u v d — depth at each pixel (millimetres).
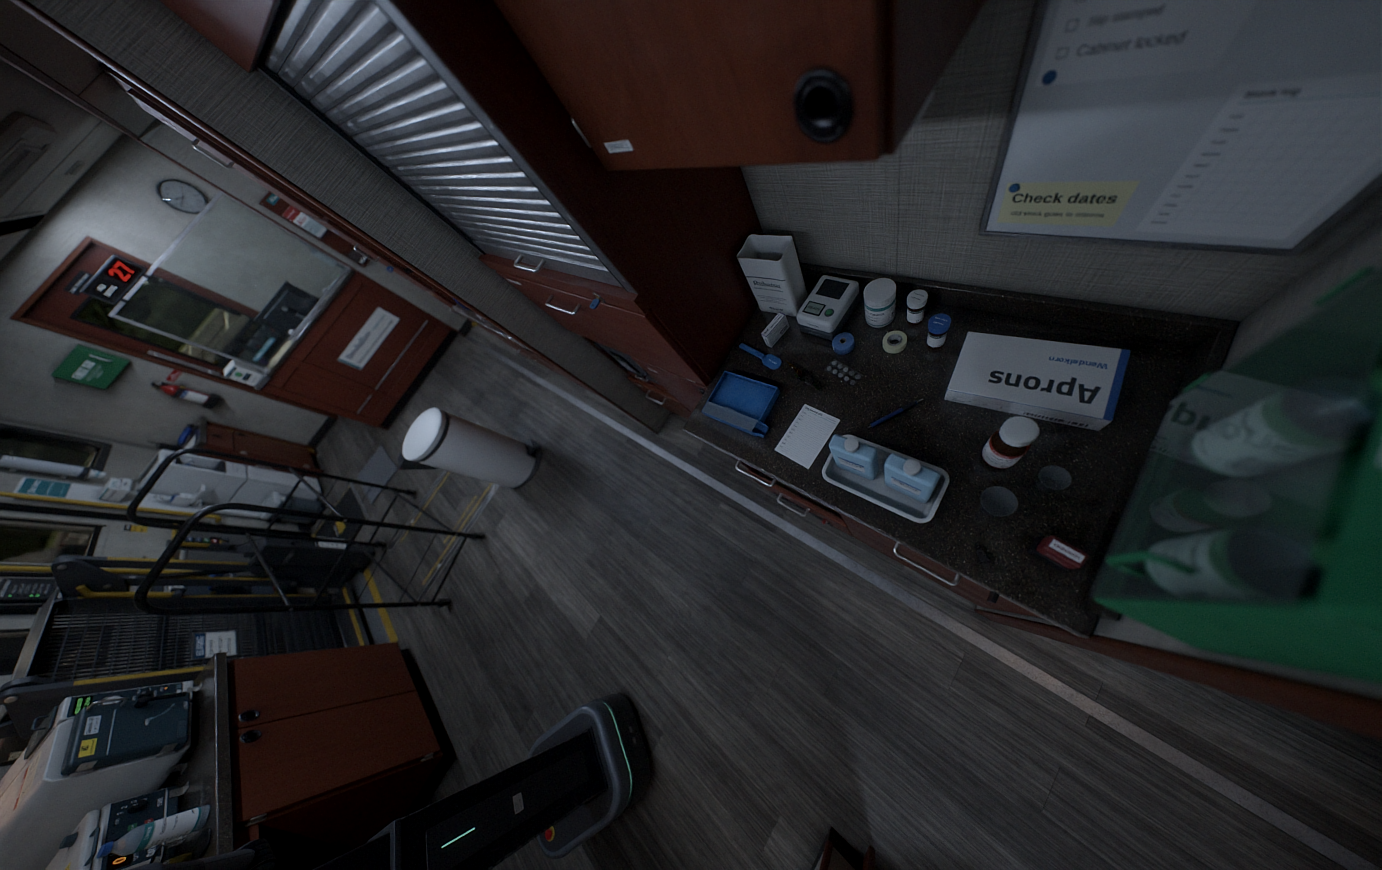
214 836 1259
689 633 1741
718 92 389
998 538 666
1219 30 371
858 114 337
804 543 1677
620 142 536
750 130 409
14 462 2616
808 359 975
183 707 1553
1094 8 399
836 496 813
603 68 439
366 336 3414
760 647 1591
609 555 2097
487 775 1899
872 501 752
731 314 1043
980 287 795
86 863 1177
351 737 1766
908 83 336
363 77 591
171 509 3004
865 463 689
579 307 1033
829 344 966
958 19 365
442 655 2341
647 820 1523
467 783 1930
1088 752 1108
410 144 735
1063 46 434
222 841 1252
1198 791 1003
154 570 1454
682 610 1797
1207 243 524
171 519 2974
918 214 728
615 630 1906
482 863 989
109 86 1329
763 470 910
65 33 637
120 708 1449
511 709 1986
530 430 2837
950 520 707
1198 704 1057
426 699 2231
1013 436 593
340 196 943
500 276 1290
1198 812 991
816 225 891
